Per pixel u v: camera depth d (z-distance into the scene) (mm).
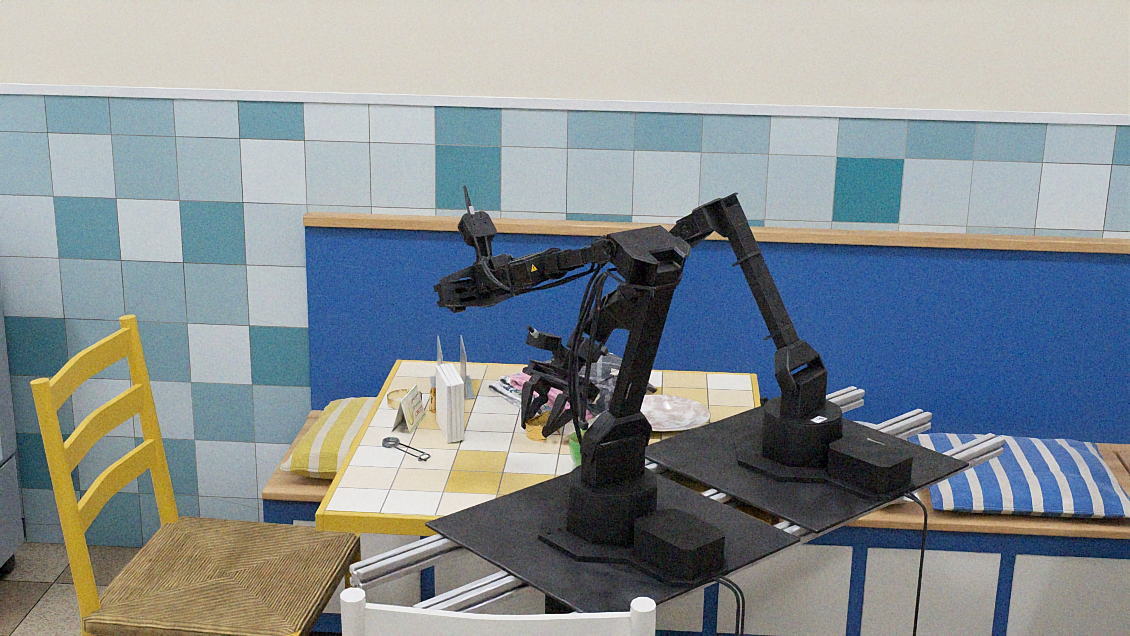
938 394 3430
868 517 3039
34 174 3463
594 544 2064
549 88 3314
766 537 2113
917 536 3054
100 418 2646
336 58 3328
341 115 3367
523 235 3388
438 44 3302
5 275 3545
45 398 2426
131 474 2740
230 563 2728
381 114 3359
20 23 3357
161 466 2828
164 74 3368
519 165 3372
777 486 2280
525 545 2078
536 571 2005
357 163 3398
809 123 3295
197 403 3609
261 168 3418
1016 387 3411
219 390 3595
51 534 3748
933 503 3033
